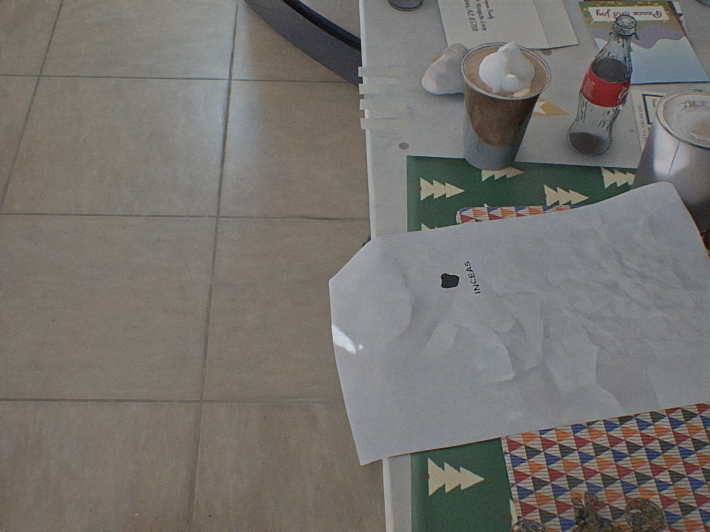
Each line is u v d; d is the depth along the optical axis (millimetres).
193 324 1880
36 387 1767
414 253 1029
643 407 914
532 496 849
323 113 2306
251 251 2010
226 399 1773
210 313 1899
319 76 2396
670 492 859
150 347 1839
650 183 1046
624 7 1348
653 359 952
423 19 1309
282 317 1902
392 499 844
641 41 1297
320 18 2336
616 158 1147
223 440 1717
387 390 916
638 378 936
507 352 948
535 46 1276
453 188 1099
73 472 1660
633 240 1055
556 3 1348
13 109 2259
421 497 846
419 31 1291
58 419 1726
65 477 1653
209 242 2020
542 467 869
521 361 942
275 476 1677
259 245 2022
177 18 2523
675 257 1040
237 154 2198
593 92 1080
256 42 2473
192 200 2096
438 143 1148
